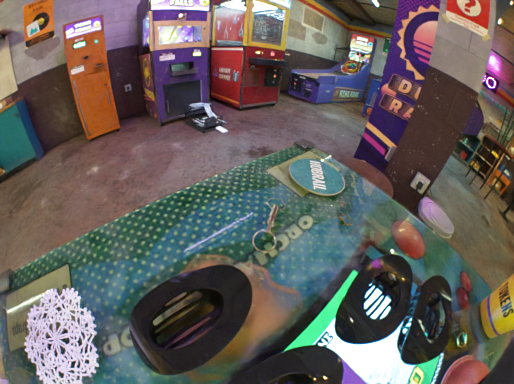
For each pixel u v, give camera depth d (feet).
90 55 3.853
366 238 0.663
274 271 0.555
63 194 3.514
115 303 0.410
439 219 1.882
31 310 0.262
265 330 0.399
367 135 4.189
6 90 2.459
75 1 2.600
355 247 0.630
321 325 0.559
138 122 6.988
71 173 4.177
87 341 0.282
